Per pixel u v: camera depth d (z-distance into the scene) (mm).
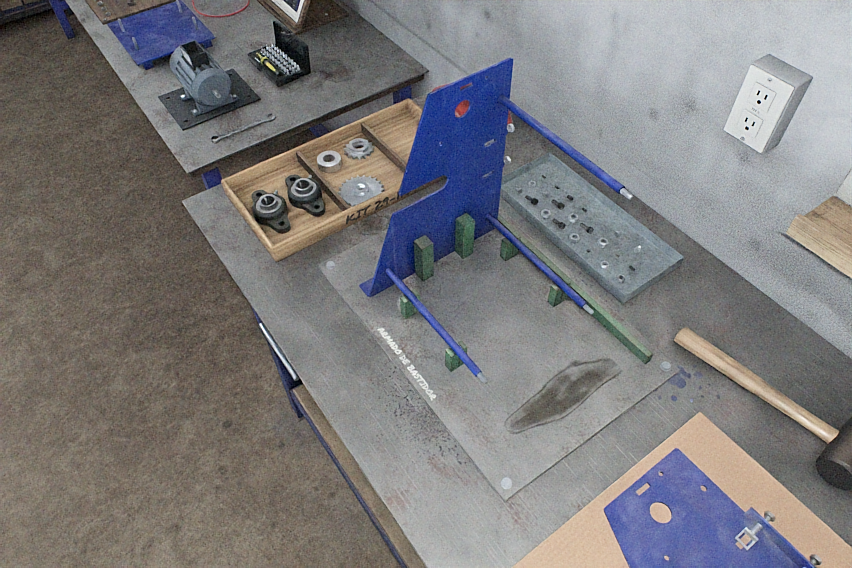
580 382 1023
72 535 1763
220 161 1563
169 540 1750
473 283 1153
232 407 1998
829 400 1004
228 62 1801
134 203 2575
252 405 2001
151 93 1716
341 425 994
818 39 869
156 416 1984
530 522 896
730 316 1107
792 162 986
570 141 1402
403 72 1754
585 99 1301
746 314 1109
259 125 1621
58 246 2437
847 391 1013
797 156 974
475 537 885
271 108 1665
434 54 1699
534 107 1451
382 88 1710
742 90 950
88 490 1842
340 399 1022
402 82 1730
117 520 1787
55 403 2019
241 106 1668
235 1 2012
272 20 1936
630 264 1182
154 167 2708
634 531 877
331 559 1711
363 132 1416
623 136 1260
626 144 1264
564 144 916
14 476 1872
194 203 1307
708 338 1080
